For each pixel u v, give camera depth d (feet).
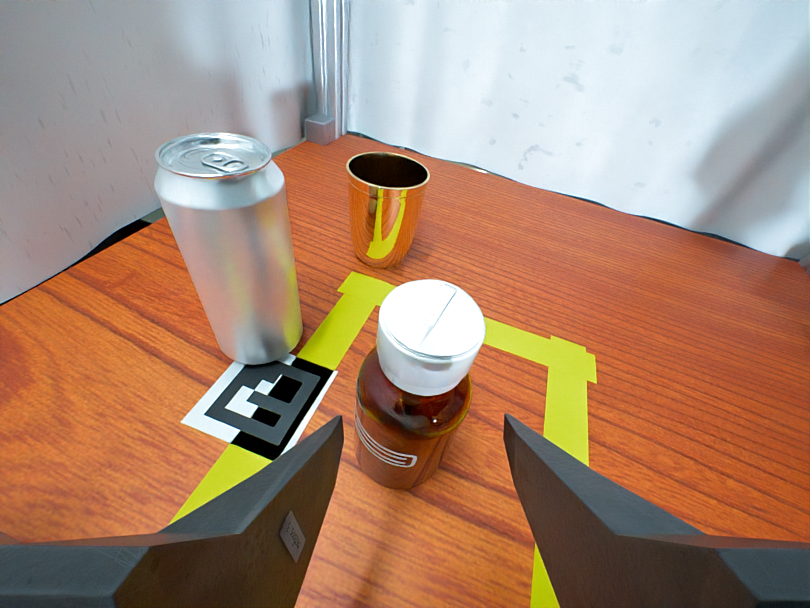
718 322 1.301
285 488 0.259
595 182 1.860
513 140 1.854
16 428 0.716
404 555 0.656
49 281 0.998
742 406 1.029
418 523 0.697
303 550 0.290
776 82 1.398
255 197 0.591
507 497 0.755
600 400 0.972
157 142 1.221
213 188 0.556
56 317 0.917
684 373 1.091
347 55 1.833
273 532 0.244
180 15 1.121
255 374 0.879
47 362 0.826
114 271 1.060
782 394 1.086
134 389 0.809
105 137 1.067
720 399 1.036
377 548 0.658
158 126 1.201
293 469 0.280
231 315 0.739
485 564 0.664
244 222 0.600
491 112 1.832
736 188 1.661
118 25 0.997
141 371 0.843
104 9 0.958
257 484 0.260
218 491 0.687
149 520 0.639
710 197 1.712
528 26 1.551
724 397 1.044
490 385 0.957
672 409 0.985
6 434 0.706
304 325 1.015
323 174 1.697
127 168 1.160
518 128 1.809
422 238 1.422
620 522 0.212
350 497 0.713
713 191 1.693
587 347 1.112
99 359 0.850
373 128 2.084
